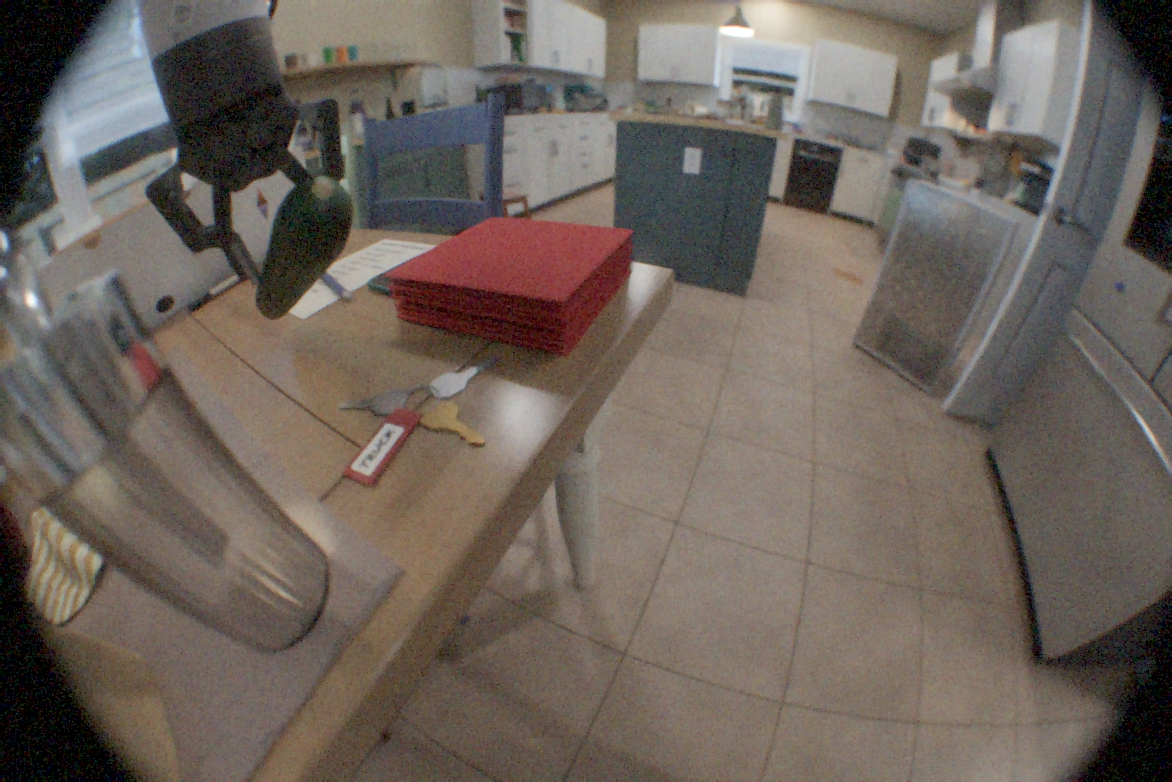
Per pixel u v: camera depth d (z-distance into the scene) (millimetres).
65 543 69
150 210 266
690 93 4168
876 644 650
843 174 3542
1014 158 1512
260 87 118
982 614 630
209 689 73
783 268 2408
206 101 97
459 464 186
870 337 1570
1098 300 535
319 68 1325
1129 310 410
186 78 81
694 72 3742
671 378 1444
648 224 1985
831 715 541
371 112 1931
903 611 701
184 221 134
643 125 1659
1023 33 868
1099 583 348
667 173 1770
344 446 190
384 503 164
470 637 708
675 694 624
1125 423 402
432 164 2150
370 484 170
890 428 1225
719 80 3918
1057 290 789
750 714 574
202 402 208
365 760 446
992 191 1398
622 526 958
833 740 495
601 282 298
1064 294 779
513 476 182
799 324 1806
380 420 208
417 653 125
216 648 88
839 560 845
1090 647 319
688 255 1999
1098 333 536
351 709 90
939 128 2459
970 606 659
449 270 275
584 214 3267
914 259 1255
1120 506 362
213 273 393
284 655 97
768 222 3379
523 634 726
